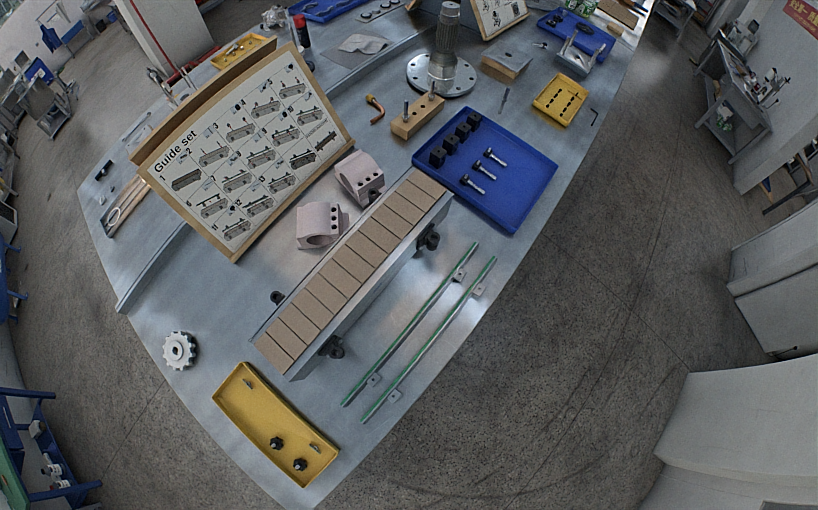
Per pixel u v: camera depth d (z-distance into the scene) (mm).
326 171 804
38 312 1455
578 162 825
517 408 1372
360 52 978
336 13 1064
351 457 582
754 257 1302
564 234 1670
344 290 570
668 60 2536
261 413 606
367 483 1255
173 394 1362
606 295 1550
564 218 1703
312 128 724
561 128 868
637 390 1363
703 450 847
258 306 688
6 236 1570
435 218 646
